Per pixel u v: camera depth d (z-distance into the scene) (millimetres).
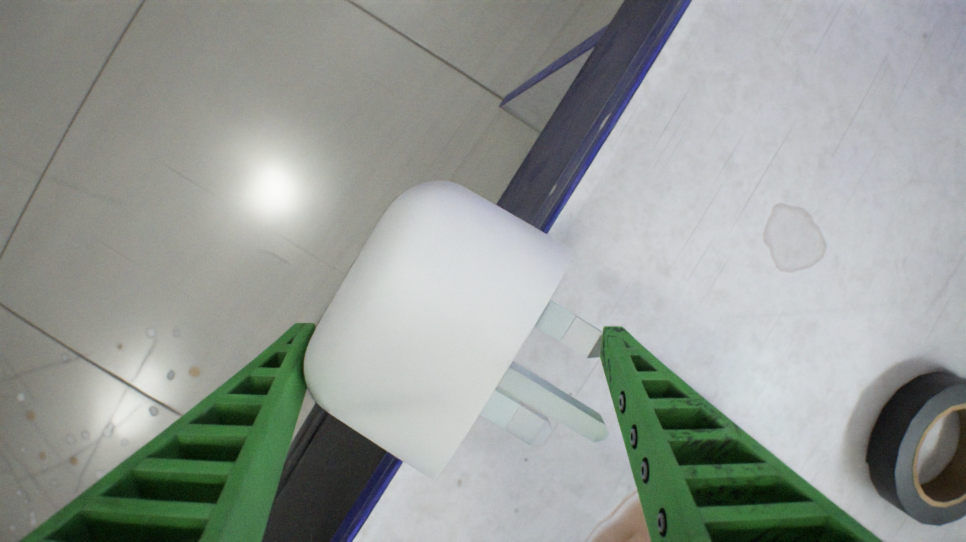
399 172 980
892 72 248
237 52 934
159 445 106
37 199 922
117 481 98
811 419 260
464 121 982
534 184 331
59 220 929
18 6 887
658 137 240
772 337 254
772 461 105
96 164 927
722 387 253
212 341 975
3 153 909
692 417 121
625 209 241
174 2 915
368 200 979
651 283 245
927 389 252
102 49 911
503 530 249
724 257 248
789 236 250
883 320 259
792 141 246
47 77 905
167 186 943
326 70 951
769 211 248
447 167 987
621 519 255
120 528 92
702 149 242
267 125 950
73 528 90
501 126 989
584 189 239
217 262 963
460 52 972
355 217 980
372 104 964
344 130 964
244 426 112
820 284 254
